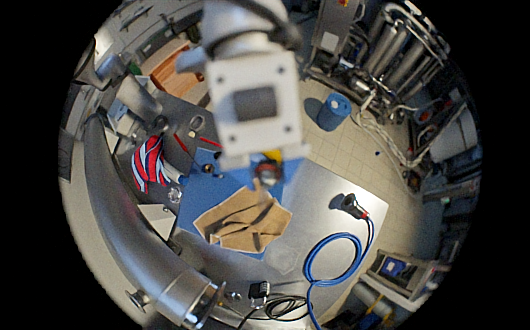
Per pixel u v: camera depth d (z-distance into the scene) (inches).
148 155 11.18
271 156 11.84
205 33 2.24
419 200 40.85
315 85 57.83
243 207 11.49
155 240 6.20
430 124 32.92
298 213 11.47
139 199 11.08
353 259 9.75
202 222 10.91
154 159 11.49
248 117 3.36
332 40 35.71
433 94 67.39
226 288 8.82
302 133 50.26
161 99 15.34
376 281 22.97
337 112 38.60
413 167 46.68
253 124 3.83
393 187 44.01
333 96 40.02
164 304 2.05
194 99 55.16
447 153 19.64
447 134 18.21
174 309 2.13
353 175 45.85
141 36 27.76
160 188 11.71
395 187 43.97
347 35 33.31
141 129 13.90
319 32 35.54
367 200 11.66
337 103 38.97
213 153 12.89
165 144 13.20
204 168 11.93
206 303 3.73
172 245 9.55
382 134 49.86
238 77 3.20
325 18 27.98
